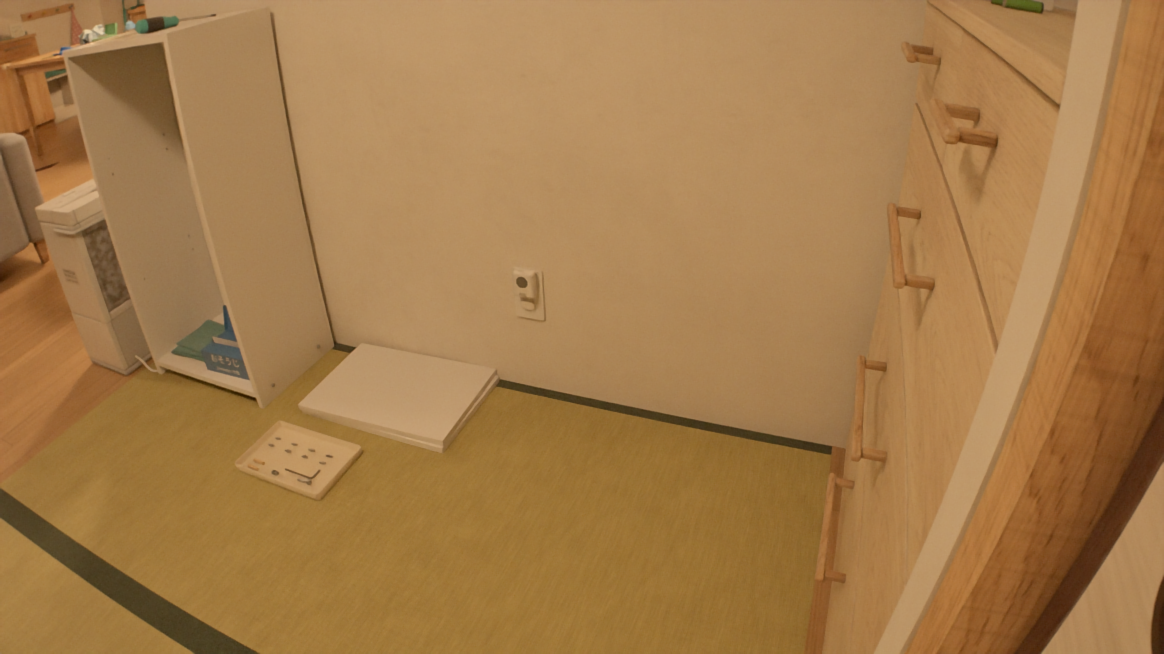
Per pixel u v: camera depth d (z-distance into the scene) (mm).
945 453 472
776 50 1059
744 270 1280
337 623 1052
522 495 1313
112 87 1365
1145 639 185
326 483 1336
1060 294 243
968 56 563
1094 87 214
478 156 1358
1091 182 219
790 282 1258
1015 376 283
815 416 1384
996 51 430
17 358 1749
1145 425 218
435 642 1028
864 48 1006
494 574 1149
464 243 1479
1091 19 216
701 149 1192
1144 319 201
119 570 1110
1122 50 191
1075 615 243
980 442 322
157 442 1437
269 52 1361
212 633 1014
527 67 1226
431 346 1672
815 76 1058
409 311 1639
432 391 1555
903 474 628
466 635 1041
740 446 1417
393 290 1624
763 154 1157
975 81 527
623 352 1475
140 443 1432
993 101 458
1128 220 189
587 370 1535
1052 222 257
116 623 1006
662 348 1434
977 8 597
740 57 1086
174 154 1596
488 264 1484
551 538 1219
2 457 1362
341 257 1632
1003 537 267
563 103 1239
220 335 1642
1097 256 208
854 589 772
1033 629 282
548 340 1531
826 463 1361
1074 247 233
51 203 1481
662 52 1128
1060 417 231
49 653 933
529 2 1160
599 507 1282
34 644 944
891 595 548
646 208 1288
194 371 1609
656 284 1363
